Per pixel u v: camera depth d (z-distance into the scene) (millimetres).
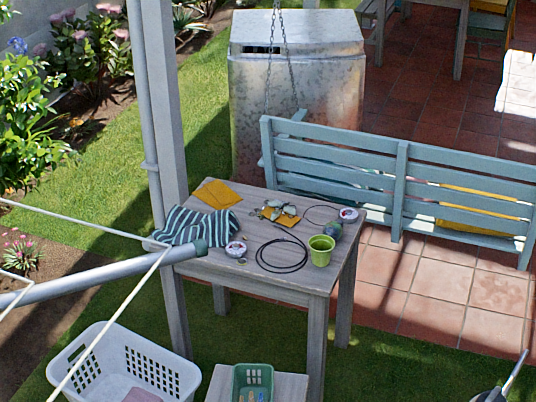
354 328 3039
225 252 2355
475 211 2847
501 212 2646
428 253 3480
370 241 3572
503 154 4321
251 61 3425
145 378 2789
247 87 3515
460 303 3159
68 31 4554
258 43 3393
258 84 3497
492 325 3027
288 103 3552
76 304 3168
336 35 3475
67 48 4506
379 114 4788
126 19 5271
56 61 4528
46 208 3843
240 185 2707
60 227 3688
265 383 2190
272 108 3573
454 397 2682
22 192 3987
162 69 2726
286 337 2998
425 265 3401
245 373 2170
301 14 3758
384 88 5148
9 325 3032
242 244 2359
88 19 4742
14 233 3639
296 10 3818
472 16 5318
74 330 3020
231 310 3145
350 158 2750
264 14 3762
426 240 3574
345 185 2887
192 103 4925
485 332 2991
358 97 3574
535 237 2615
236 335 3009
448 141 4461
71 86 4811
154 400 2655
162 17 2594
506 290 3225
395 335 2996
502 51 5140
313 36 3462
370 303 3175
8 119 2890
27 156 2990
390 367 2836
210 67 5507
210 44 5943
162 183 3089
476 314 3092
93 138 4535
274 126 2781
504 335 2969
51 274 3351
